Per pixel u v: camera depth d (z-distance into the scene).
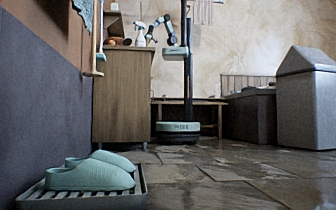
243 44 3.334
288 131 1.979
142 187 0.767
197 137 2.203
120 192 0.690
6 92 0.584
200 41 3.247
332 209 0.652
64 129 1.055
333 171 1.114
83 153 1.439
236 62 3.300
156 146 2.041
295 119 1.923
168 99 3.004
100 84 1.701
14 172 0.628
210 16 2.958
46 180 0.684
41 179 0.808
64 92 1.047
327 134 1.810
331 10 3.575
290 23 3.462
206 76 3.225
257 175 1.033
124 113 1.711
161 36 3.174
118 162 0.887
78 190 0.670
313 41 3.495
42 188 0.697
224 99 3.060
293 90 1.949
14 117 0.624
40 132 0.793
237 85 3.266
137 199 0.617
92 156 0.878
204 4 2.963
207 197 0.747
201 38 3.252
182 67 3.186
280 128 2.053
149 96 1.745
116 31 2.525
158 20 2.292
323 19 3.545
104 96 1.700
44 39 0.815
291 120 1.957
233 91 3.061
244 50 3.330
